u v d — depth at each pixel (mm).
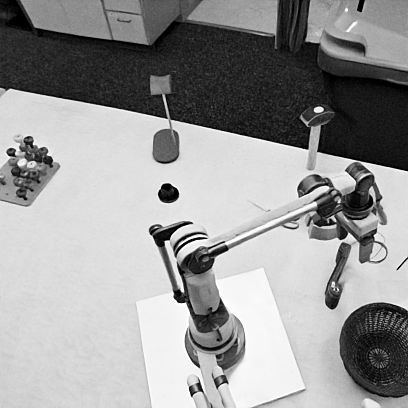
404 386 1016
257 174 1462
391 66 1505
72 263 1204
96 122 1570
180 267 678
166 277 1198
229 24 3658
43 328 1082
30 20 3291
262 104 3010
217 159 1493
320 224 832
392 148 1893
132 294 1160
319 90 3153
